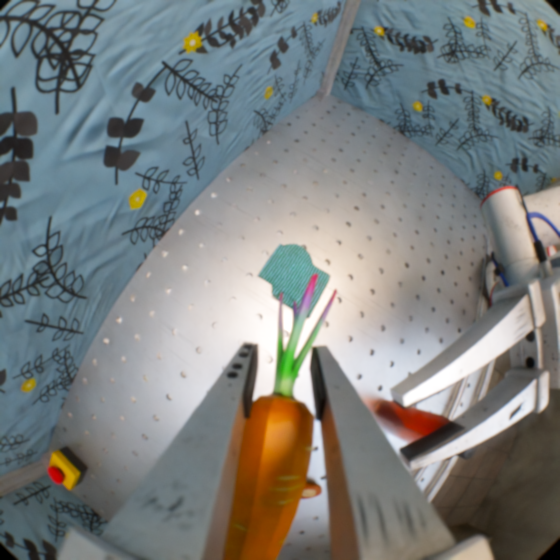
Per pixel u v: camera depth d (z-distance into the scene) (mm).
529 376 65
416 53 336
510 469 759
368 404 362
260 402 81
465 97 355
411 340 406
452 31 206
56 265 194
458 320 433
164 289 381
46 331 207
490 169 474
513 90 219
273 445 67
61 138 121
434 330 418
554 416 646
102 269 288
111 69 116
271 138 514
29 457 156
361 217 472
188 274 394
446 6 146
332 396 64
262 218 442
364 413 56
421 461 63
